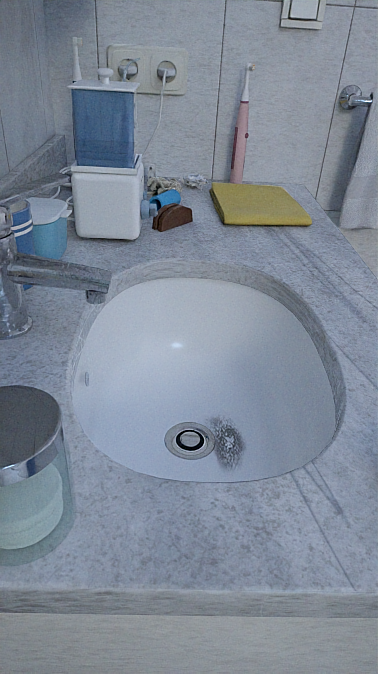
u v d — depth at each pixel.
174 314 0.727
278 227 0.819
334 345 0.512
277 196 0.934
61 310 0.542
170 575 0.286
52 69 0.943
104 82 0.636
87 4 0.884
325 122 1.005
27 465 0.246
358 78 0.959
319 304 0.589
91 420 0.568
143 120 0.999
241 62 0.940
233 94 0.973
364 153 0.960
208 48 0.926
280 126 1.008
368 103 0.917
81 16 0.894
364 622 0.328
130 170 0.659
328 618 0.324
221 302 0.717
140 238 0.741
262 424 0.634
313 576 0.290
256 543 0.307
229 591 0.281
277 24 0.905
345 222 1.042
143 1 0.882
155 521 0.317
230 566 0.293
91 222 0.698
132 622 0.324
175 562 0.293
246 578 0.287
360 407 0.428
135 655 0.352
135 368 0.706
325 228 0.828
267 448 0.597
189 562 0.294
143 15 0.895
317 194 1.092
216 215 0.854
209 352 0.743
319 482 0.353
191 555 0.298
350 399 0.436
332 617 0.299
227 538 0.309
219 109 0.988
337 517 0.327
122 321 0.675
